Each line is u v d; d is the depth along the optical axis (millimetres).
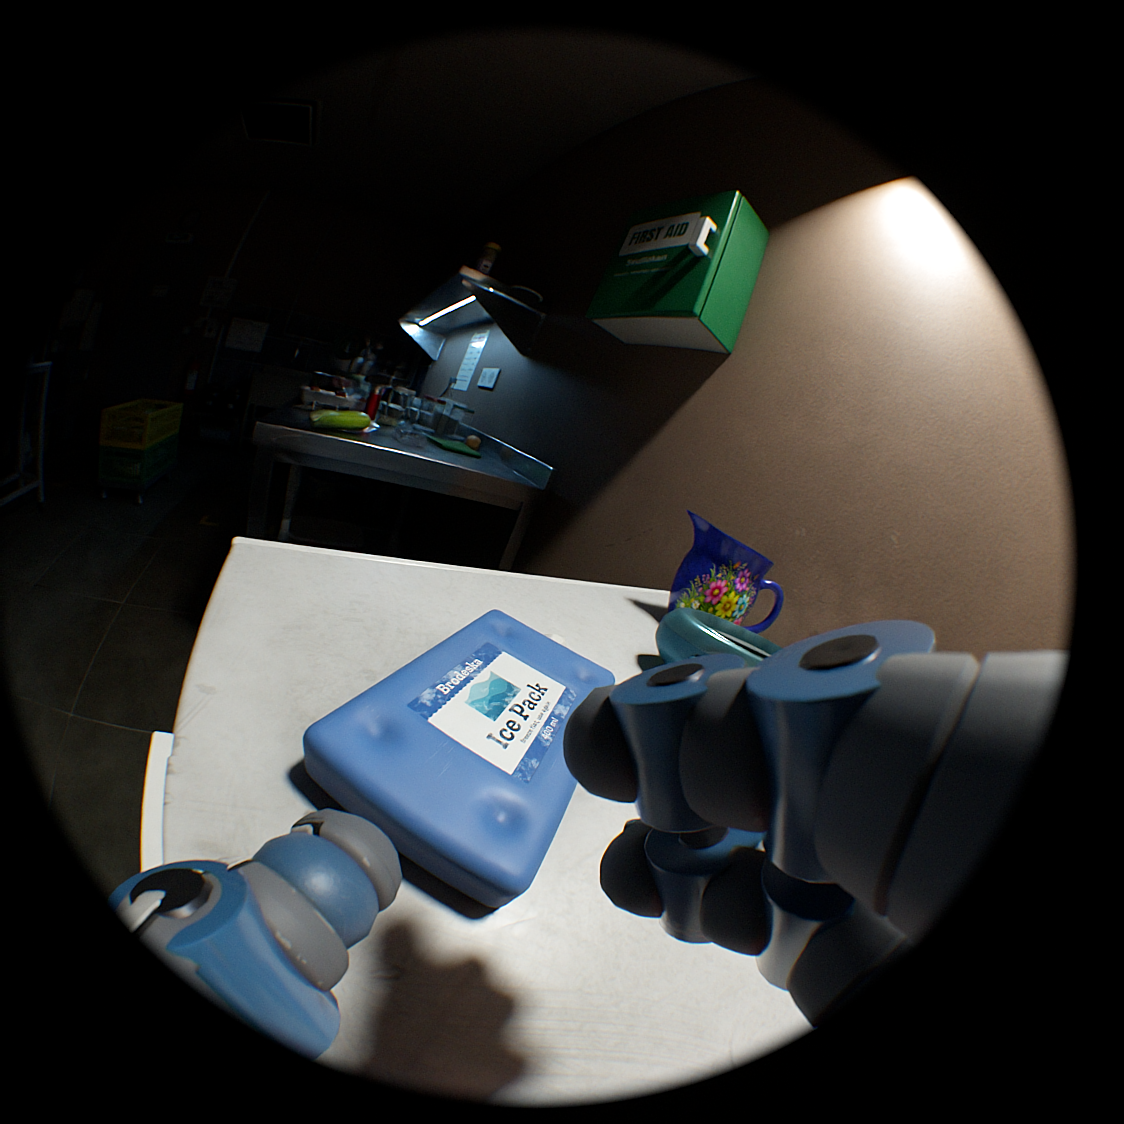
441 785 101
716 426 578
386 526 2062
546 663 191
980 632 200
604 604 388
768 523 493
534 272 1217
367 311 2968
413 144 1219
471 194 1894
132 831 300
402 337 3303
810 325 410
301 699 137
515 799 107
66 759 259
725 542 342
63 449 1119
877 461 345
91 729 396
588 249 934
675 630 268
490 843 88
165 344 1912
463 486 808
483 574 341
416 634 219
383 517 2170
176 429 1592
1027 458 125
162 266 1385
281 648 157
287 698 133
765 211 425
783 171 346
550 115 866
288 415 671
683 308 483
